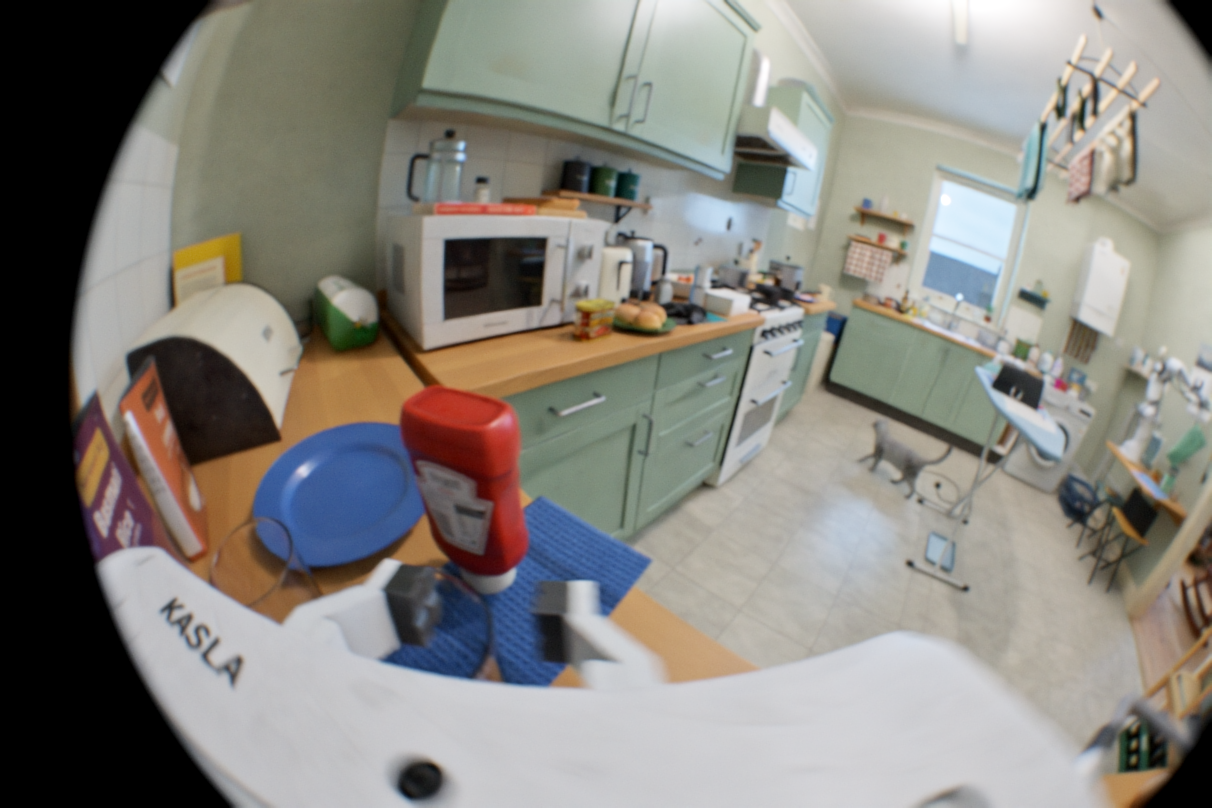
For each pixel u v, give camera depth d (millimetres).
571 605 79
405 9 423
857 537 1679
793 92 1615
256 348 300
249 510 202
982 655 1000
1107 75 536
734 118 1258
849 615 1242
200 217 255
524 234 707
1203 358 804
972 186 2687
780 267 2242
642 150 1021
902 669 50
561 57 649
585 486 999
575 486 962
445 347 679
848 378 3218
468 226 597
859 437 2691
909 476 2007
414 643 66
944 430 2843
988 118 1894
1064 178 1910
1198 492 670
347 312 534
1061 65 770
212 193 262
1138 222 1479
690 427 1373
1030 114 1465
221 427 222
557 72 667
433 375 570
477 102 577
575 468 936
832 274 3602
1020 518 1923
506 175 975
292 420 351
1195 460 776
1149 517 978
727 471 1865
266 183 397
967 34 1054
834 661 56
